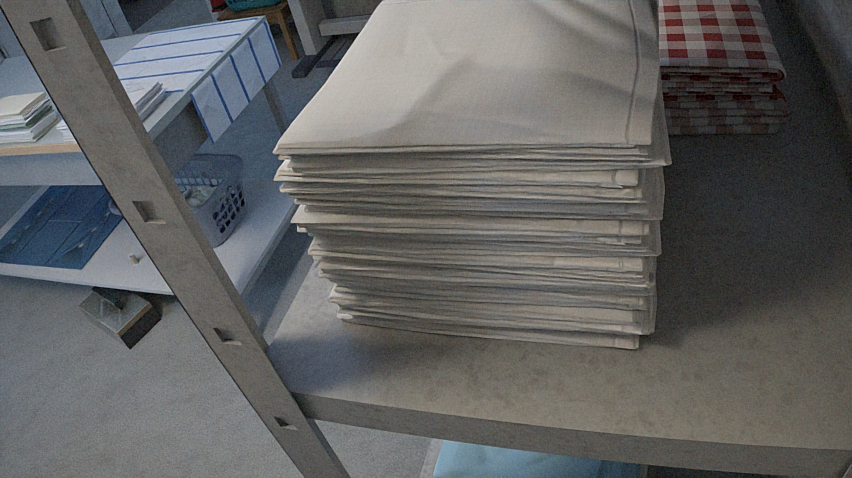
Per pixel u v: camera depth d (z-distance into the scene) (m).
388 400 0.366
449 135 0.301
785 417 0.301
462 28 0.393
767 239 0.395
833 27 0.476
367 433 1.818
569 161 0.287
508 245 0.332
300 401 0.391
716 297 0.370
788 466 0.301
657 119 0.297
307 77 3.744
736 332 0.348
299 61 3.956
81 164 1.788
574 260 0.321
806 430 0.293
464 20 0.402
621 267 0.312
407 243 0.349
